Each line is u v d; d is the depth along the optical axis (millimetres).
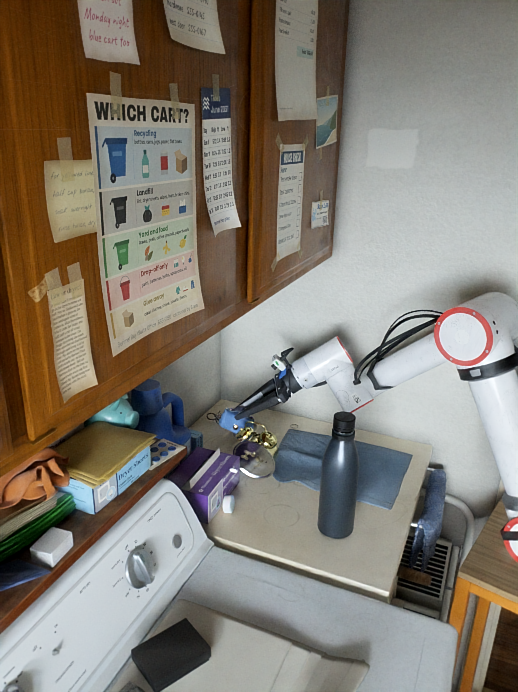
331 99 1271
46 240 554
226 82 827
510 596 1194
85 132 579
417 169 1402
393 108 1379
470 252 1415
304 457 1534
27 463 872
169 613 1037
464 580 1250
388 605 1081
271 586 1119
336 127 1337
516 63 1250
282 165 1072
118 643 962
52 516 919
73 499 967
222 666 936
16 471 857
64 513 942
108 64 594
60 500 941
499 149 1317
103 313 654
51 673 848
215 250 882
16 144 505
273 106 992
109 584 978
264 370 1768
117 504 988
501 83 1273
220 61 802
